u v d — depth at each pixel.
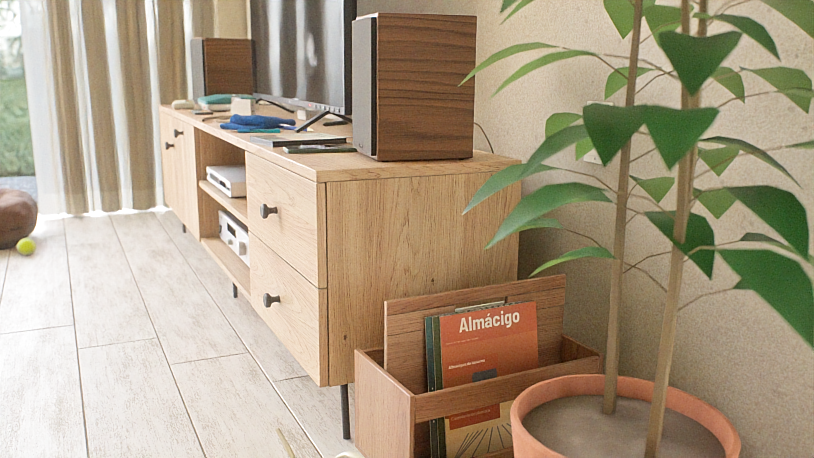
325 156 1.508
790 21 1.053
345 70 1.883
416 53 1.399
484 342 1.313
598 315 1.493
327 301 1.379
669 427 1.029
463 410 1.214
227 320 2.180
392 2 2.241
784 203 0.798
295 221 1.453
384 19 1.367
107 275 2.613
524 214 0.816
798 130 1.057
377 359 1.364
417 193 1.408
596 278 1.489
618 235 1.036
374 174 1.360
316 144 1.713
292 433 1.520
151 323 2.145
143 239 3.141
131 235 3.210
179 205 2.856
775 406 1.132
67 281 2.538
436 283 1.468
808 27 0.977
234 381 1.763
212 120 2.375
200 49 2.999
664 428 1.027
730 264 0.716
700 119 0.700
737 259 0.739
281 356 1.915
